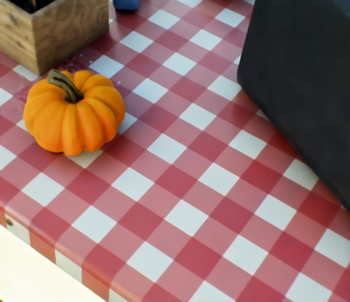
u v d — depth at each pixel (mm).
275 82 535
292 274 472
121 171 531
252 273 471
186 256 477
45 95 516
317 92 485
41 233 488
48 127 505
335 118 475
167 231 492
